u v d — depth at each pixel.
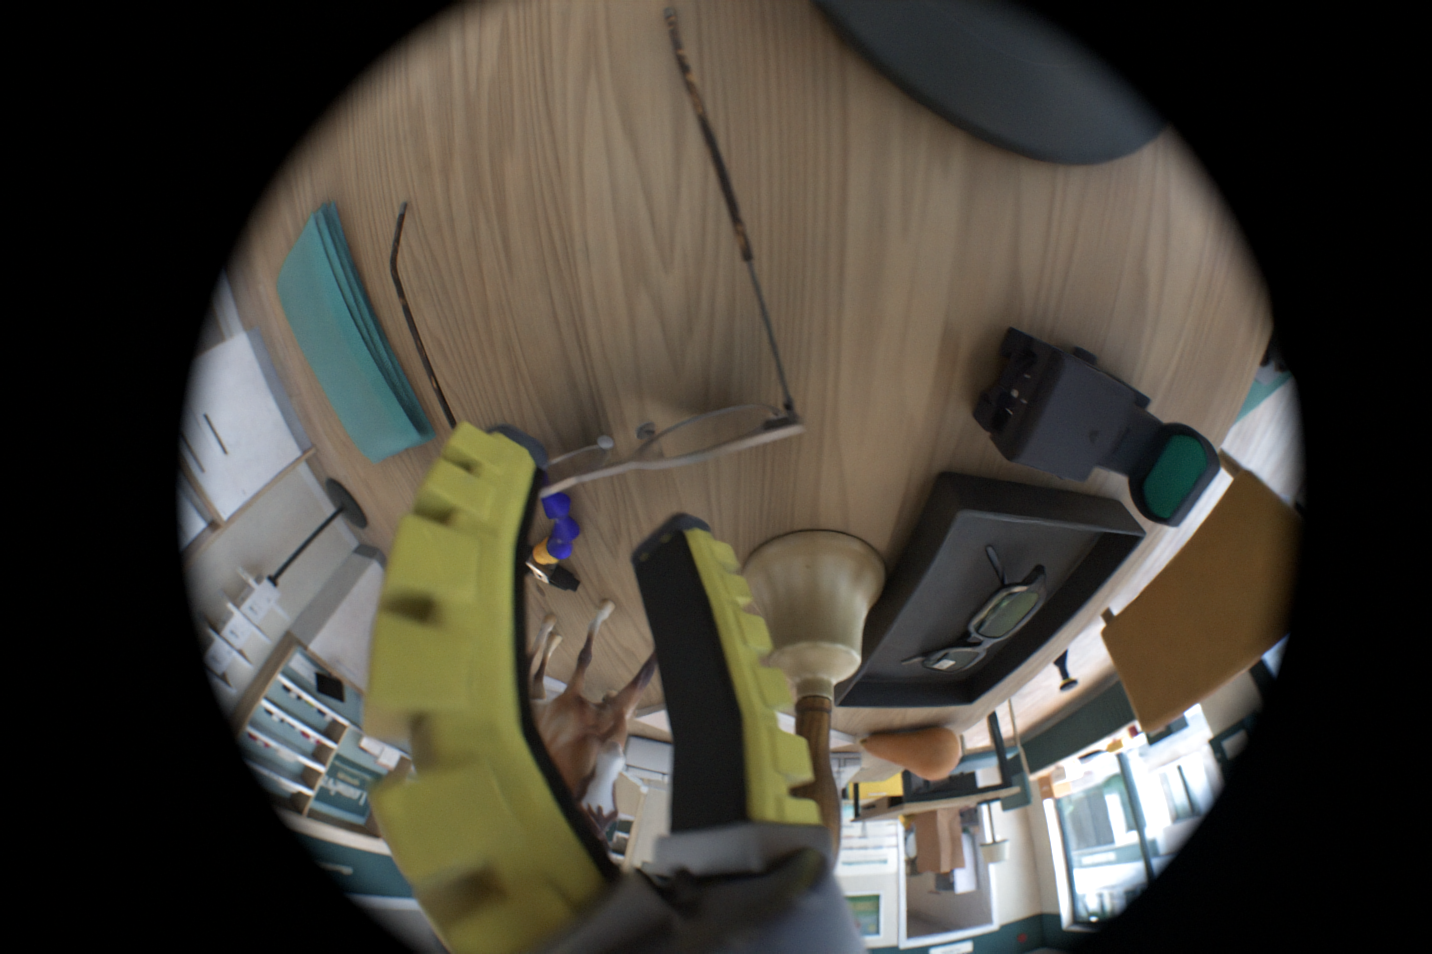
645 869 2.649
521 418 0.154
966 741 2.782
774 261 0.106
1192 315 0.076
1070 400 0.082
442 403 0.116
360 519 1.595
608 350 0.131
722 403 0.140
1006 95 0.050
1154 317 0.084
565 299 0.119
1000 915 1.761
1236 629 0.194
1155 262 0.071
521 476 0.056
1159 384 0.099
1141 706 0.315
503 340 0.130
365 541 1.814
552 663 0.346
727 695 0.063
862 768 0.515
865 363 0.123
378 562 1.795
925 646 0.229
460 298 0.118
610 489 0.175
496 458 0.052
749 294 0.114
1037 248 0.085
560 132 0.080
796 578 0.170
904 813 1.394
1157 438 0.087
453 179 0.086
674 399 0.142
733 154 0.085
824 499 0.164
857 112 0.072
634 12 0.053
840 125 0.075
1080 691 2.045
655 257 0.108
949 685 0.261
